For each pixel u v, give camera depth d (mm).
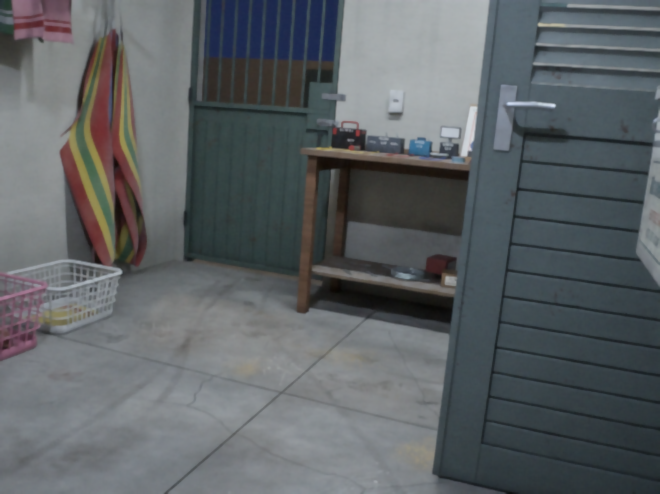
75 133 3081
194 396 2123
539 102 1494
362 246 3610
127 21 3342
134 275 3630
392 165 3389
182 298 3253
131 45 3403
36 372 2200
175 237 4073
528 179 1538
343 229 3546
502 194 1557
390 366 2541
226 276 3781
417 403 2209
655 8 2887
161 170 3835
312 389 2259
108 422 1892
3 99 2667
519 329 1602
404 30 3335
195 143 3937
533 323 1588
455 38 3245
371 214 3560
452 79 3283
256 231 3872
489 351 1629
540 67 1504
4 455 1657
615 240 1493
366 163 3441
